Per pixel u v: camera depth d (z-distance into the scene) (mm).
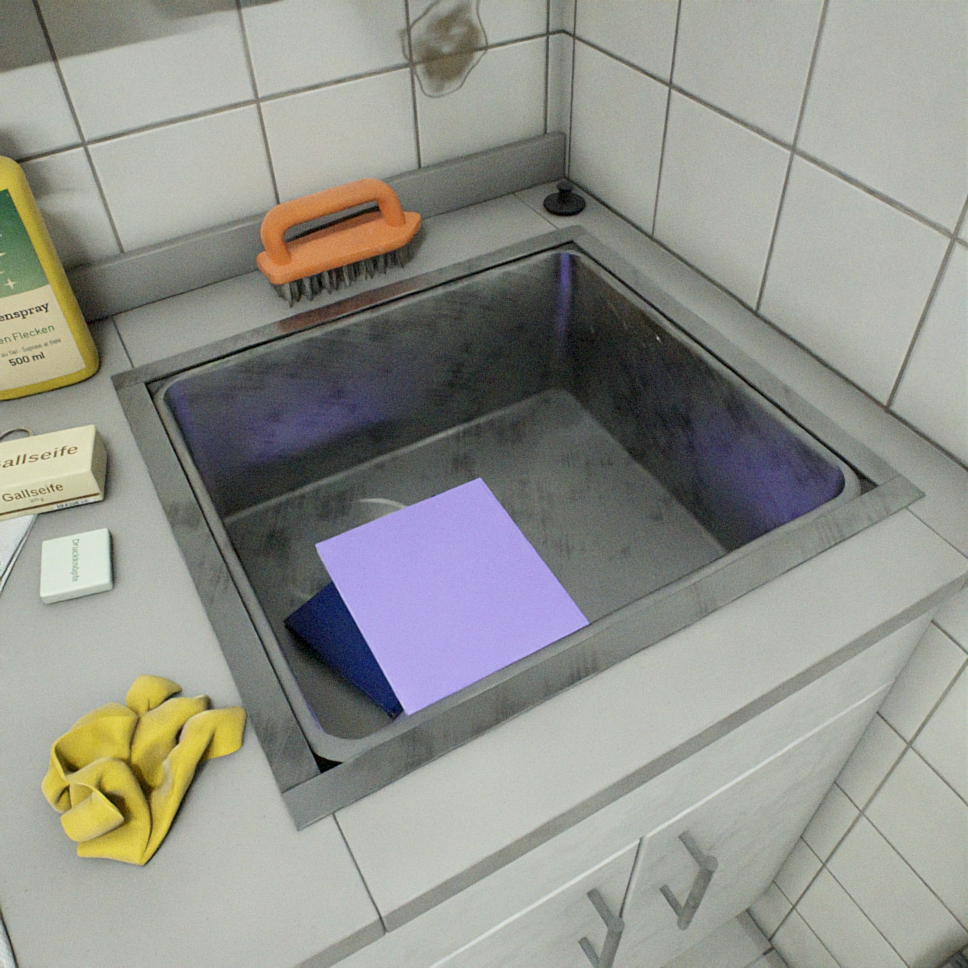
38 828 449
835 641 518
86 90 669
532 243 842
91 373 714
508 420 926
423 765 469
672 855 749
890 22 536
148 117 705
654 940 966
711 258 781
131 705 483
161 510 609
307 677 710
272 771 467
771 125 658
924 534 575
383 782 461
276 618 753
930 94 532
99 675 515
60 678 514
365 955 522
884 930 937
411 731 482
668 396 780
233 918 416
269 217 742
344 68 762
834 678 653
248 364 737
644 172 819
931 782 777
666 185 797
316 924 413
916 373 625
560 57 863
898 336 627
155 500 616
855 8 554
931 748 761
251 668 513
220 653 524
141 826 439
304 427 812
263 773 469
